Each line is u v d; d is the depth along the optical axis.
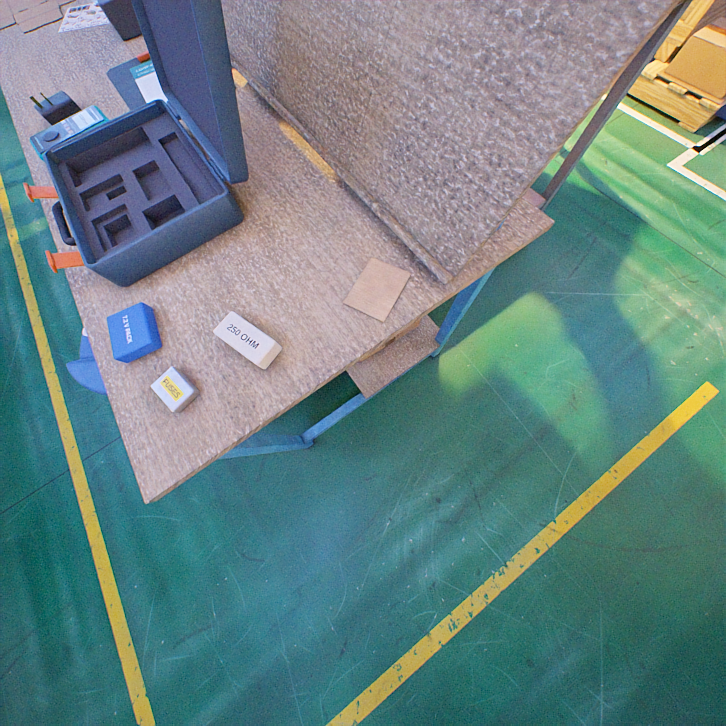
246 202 0.552
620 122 1.651
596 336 1.218
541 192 1.512
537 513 1.009
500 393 1.163
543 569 0.953
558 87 0.274
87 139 0.562
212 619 0.968
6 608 1.021
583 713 0.829
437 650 0.900
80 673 0.942
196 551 1.042
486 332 1.259
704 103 1.489
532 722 0.830
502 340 1.241
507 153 0.325
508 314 1.282
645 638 0.876
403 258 0.482
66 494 1.144
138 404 0.424
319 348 0.435
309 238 0.511
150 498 0.377
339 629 0.935
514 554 0.973
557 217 1.448
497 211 0.354
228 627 0.957
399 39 0.374
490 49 0.304
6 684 0.946
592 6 0.241
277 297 0.472
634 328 1.219
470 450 1.096
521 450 1.084
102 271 0.452
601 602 0.913
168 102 0.568
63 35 0.840
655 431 1.074
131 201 0.513
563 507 1.010
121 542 1.069
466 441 1.109
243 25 0.618
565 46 0.261
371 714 0.860
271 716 0.874
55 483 1.162
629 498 1.006
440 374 1.208
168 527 1.076
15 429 1.255
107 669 0.941
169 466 0.389
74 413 1.261
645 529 0.971
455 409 1.153
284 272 0.489
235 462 1.141
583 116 0.269
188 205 0.500
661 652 0.863
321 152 0.542
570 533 0.982
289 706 0.879
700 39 1.418
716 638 0.865
